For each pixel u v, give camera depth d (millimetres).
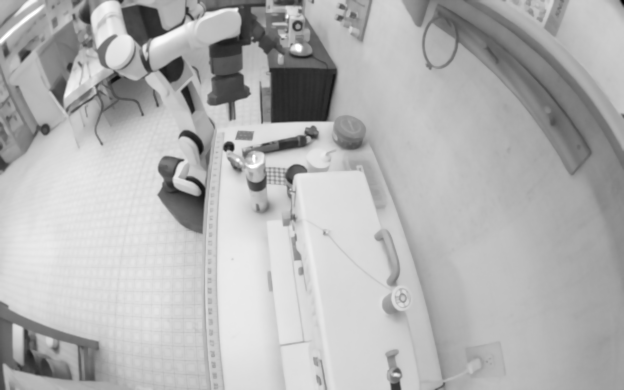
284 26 1506
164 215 1417
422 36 433
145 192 1489
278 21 1582
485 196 378
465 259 444
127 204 1417
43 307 822
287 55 1183
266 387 433
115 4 279
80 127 1840
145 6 399
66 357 637
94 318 957
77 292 1000
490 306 354
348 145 818
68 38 1806
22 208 1144
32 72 989
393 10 563
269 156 779
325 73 1165
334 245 327
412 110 600
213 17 362
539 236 244
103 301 1034
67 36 1753
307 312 455
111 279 1121
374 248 330
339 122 818
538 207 246
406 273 612
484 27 274
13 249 892
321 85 1228
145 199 1460
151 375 894
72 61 2182
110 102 1928
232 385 424
